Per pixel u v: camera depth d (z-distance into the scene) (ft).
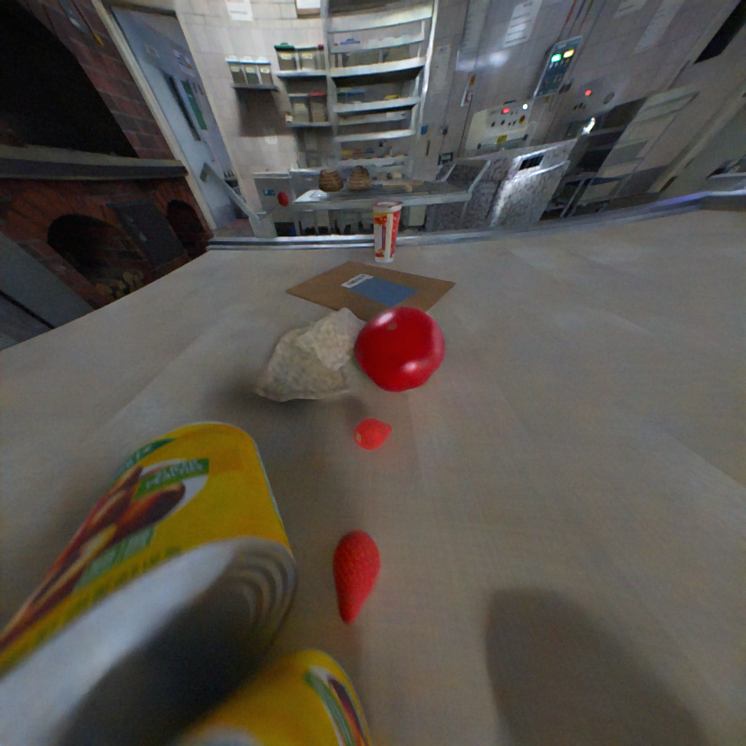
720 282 1.225
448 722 0.372
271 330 1.157
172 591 0.237
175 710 0.275
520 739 0.367
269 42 11.420
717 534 0.526
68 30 6.014
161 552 0.237
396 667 0.398
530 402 0.761
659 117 11.209
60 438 0.747
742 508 0.560
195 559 0.239
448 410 0.749
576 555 0.489
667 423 0.698
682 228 1.780
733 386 0.786
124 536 0.261
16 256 4.689
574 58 11.671
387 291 1.404
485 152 12.135
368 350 0.732
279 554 0.298
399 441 0.675
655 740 0.378
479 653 0.406
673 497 0.567
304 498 0.574
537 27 11.176
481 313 1.188
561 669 0.402
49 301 4.960
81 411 0.820
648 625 0.438
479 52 11.399
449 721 0.372
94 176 5.684
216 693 0.301
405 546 0.497
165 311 1.337
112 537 0.265
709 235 1.635
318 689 0.285
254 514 0.307
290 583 0.322
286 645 0.418
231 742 0.174
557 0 10.911
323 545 0.505
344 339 0.892
